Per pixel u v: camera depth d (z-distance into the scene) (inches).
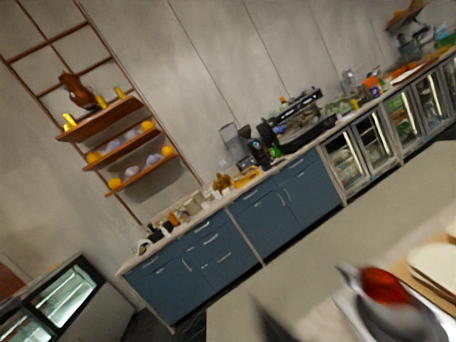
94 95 58.62
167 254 52.59
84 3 59.91
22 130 61.19
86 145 65.61
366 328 9.74
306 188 58.98
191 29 67.37
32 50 58.07
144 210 72.83
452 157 55.93
